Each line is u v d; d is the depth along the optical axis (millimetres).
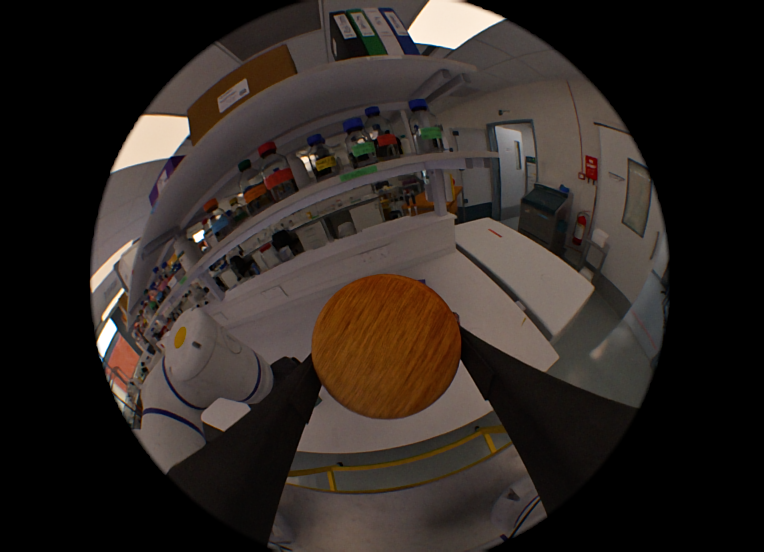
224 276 3110
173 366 59
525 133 2292
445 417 317
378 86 280
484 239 971
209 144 175
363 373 70
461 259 812
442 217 745
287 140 447
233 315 836
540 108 566
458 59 456
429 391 66
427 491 151
